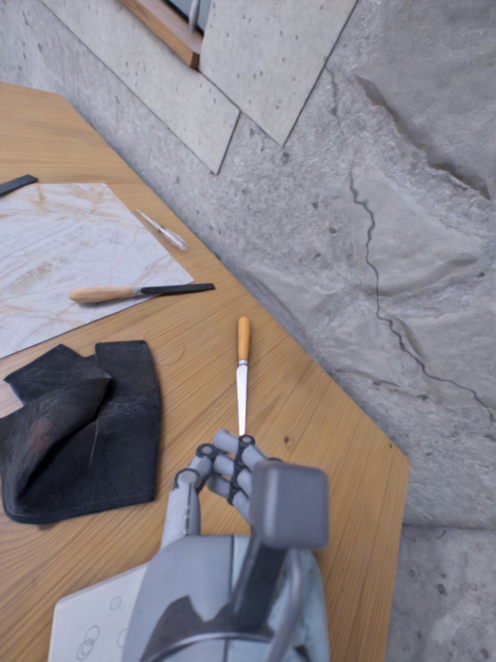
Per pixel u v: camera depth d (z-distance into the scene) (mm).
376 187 375
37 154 498
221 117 460
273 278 561
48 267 378
